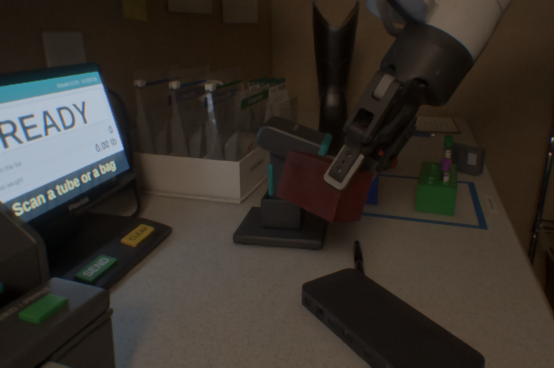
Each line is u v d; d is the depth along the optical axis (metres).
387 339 0.430
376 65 1.608
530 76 1.499
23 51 0.653
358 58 1.617
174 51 1.031
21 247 0.363
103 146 0.638
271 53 1.687
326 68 1.153
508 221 0.743
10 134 0.503
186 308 0.509
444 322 0.491
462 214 0.767
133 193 0.844
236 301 0.521
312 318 0.493
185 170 0.813
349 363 0.430
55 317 0.335
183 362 0.430
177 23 1.034
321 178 0.433
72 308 0.345
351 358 0.436
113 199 0.815
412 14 0.412
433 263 0.609
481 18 0.409
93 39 0.782
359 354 0.437
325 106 1.172
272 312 0.502
